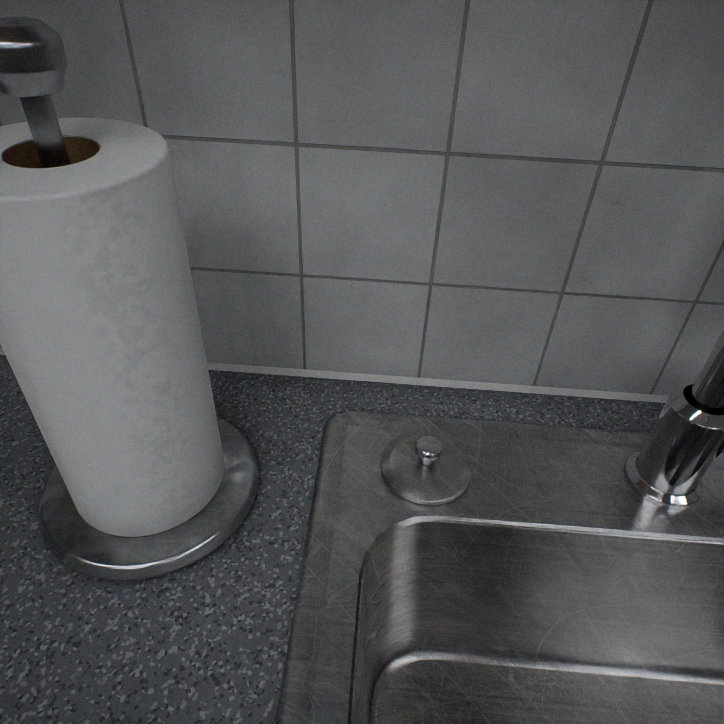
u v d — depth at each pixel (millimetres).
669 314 443
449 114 361
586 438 454
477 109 358
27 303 249
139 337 277
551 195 390
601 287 432
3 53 217
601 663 484
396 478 409
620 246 410
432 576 430
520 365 484
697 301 434
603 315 447
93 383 280
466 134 368
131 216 245
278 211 411
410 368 495
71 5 337
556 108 354
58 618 333
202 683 309
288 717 294
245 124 374
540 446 447
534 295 440
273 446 440
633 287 430
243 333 483
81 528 365
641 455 415
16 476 410
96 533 362
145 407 302
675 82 341
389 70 347
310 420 463
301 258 434
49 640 323
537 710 460
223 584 353
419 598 446
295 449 439
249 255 435
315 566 360
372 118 366
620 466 434
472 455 437
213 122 374
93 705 299
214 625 333
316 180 394
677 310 440
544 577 422
